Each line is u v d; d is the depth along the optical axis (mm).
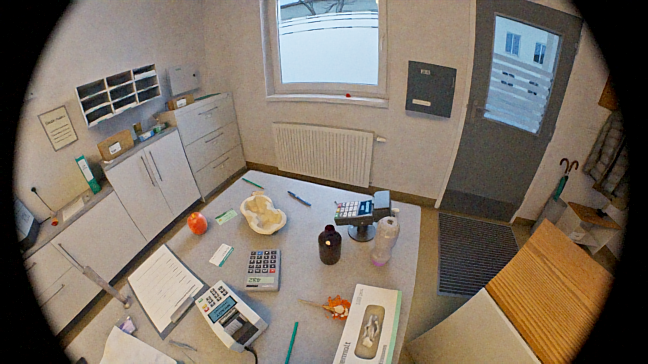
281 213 667
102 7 584
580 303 196
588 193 811
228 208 761
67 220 595
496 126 1136
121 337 242
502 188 1338
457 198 1611
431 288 1091
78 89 633
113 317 290
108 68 872
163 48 1312
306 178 2247
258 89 1867
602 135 551
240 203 787
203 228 618
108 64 857
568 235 893
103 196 865
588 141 677
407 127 1514
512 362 219
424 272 1209
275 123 1898
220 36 1645
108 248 903
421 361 638
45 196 567
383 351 289
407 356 739
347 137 1693
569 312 197
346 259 558
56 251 501
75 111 715
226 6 1408
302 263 551
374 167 1842
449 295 1013
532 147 1026
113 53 858
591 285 212
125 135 1050
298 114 1858
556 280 285
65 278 530
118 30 803
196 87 1831
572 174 871
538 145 986
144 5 895
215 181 2063
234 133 2193
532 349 189
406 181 1776
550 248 383
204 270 509
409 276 487
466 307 425
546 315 225
